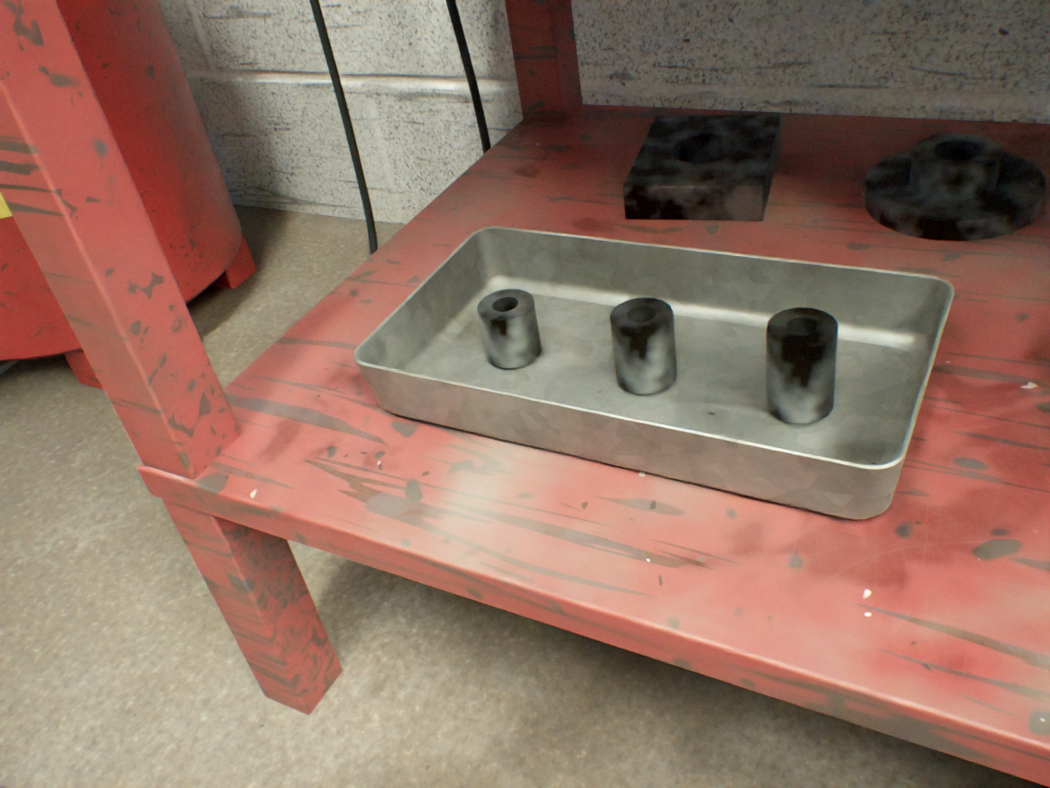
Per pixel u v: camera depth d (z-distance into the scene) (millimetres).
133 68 780
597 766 502
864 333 441
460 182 650
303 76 983
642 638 342
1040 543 337
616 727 518
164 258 403
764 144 572
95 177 367
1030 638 308
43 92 343
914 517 355
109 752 557
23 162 350
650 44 782
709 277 468
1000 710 290
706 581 347
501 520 388
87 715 581
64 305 400
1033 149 560
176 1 999
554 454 415
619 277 493
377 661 579
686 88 793
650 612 340
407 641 587
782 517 366
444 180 973
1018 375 408
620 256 487
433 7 857
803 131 628
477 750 520
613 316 424
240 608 506
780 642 322
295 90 995
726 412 416
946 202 506
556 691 542
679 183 550
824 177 574
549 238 502
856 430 394
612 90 825
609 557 363
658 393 434
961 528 348
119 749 558
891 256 495
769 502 373
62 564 693
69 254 374
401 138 967
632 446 383
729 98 778
